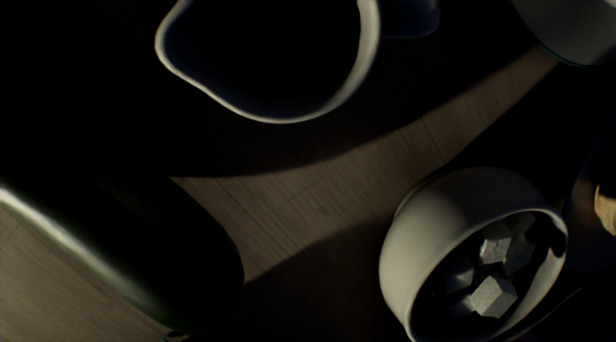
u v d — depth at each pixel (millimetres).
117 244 129
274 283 217
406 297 166
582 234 253
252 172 183
